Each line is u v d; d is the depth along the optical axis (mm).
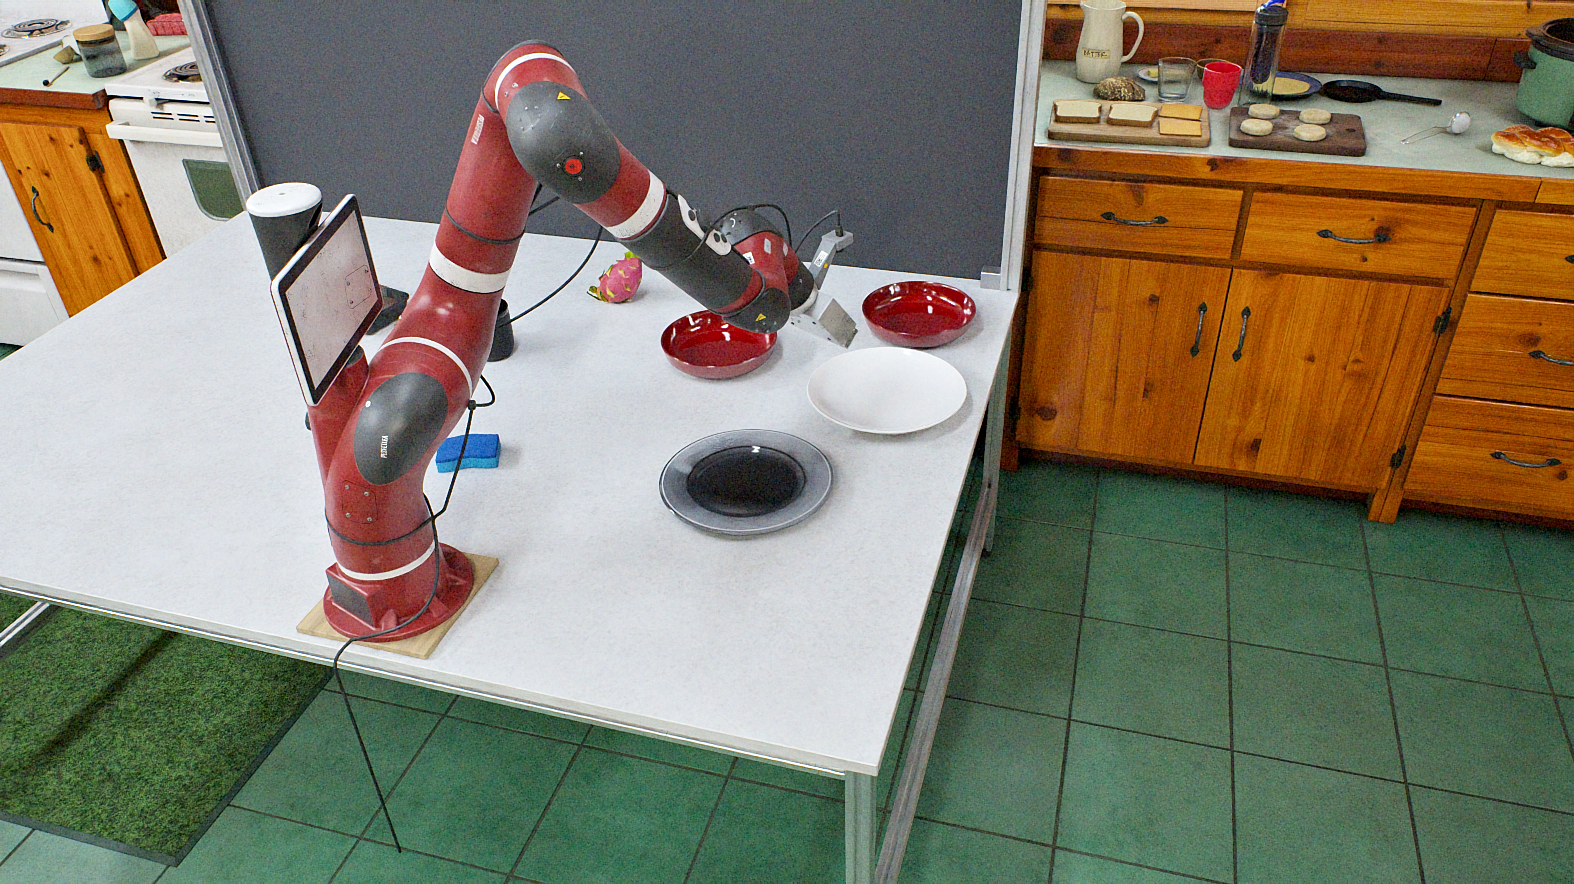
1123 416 2873
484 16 2449
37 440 2076
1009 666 2511
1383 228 2448
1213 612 2623
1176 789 2233
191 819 2252
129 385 2221
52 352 2338
